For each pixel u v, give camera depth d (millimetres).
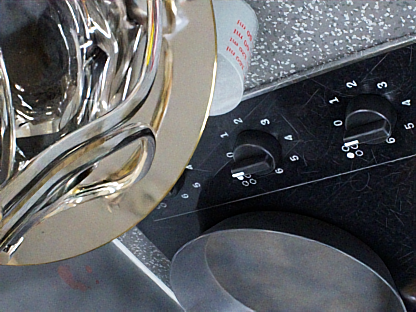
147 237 847
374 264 709
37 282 791
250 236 780
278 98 643
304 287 816
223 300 867
